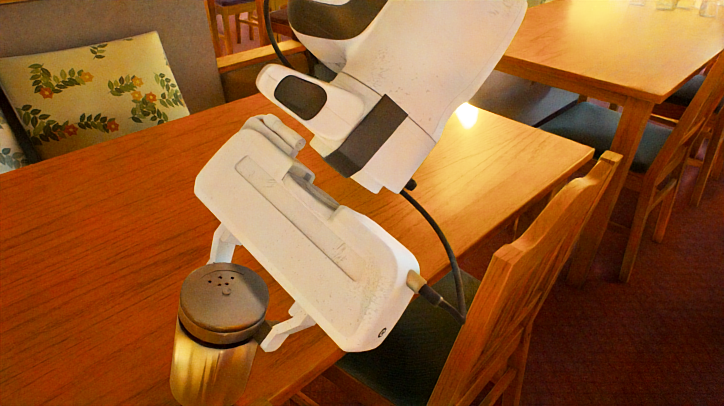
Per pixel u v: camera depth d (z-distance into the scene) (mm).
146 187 864
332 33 350
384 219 793
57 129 1230
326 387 1374
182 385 375
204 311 334
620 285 1726
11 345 577
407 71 318
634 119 1348
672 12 1993
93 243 734
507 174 915
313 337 592
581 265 1658
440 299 309
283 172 364
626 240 1938
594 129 1711
